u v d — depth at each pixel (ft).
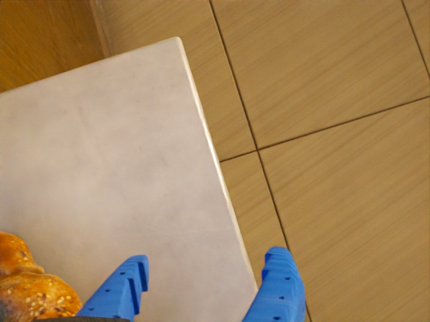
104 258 1.566
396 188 4.665
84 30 3.899
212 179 1.577
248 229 4.675
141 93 1.609
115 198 1.582
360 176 4.685
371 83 4.759
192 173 1.581
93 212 1.580
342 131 4.727
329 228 4.652
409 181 4.666
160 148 1.591
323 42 4.808
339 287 4.602
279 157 4.724
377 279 4.597
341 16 4.825
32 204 1.588
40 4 2.781
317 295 4.602
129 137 1.597
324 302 4.594
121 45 4.867
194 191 1.576
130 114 1.604
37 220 1.583
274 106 4.768
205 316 1.541
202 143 1.588
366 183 4.678
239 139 4.750
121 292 0.862
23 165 1.600
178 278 1.554
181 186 1.579
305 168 4.708
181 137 1.592
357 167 4.693
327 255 4.631
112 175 1.588
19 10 2.355
